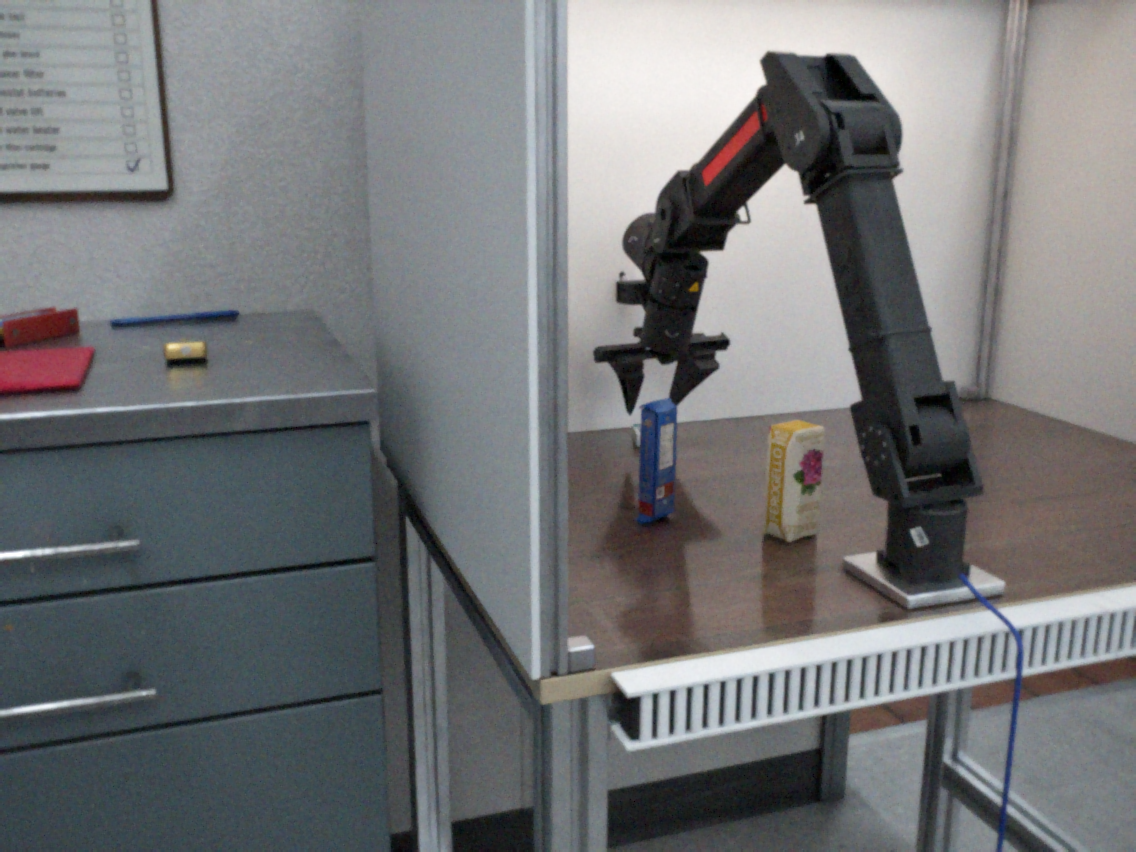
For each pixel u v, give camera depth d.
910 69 1.383
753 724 0.753
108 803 0.975
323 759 1.033
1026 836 1.453
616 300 1.294
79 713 0.947
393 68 1.003
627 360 1.212
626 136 1.281
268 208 1.367
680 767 1.782
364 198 1.403
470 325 0.803
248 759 1.008
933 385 0.858
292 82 1.342
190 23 1.290
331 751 1.034
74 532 0.910
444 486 0.941
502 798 1.684
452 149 0.811
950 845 1.659
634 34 1.255
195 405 0.908
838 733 1.860
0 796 0.942
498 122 0.689
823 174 0.913
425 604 1.290
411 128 0.948
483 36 0.705
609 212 1.296
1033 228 1.423
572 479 1.159
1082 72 1.325
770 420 1.407
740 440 1.312
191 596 0.955
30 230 1.286
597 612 0.829
